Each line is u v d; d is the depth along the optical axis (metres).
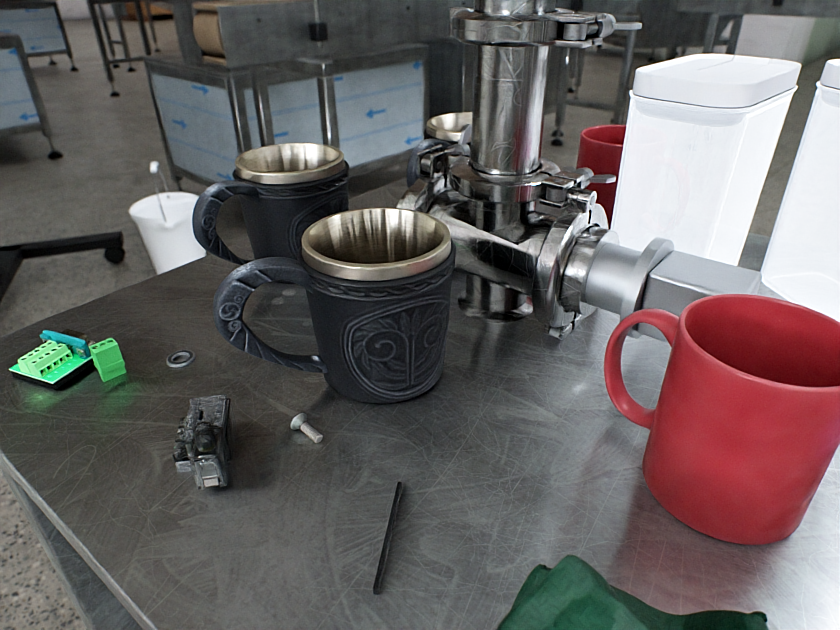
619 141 0.618
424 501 0.312
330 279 0.331
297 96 2.206
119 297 0.502
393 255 0.412
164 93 2.362
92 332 0.455
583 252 0.395
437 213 0.461
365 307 0.335
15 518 1.189
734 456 0.264
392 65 2.496
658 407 0.306
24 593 1.048
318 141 2.350
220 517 0.304
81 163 3.260
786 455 0.256
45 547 0.508
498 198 0.403
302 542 0.291
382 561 0.276
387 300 0.332
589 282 0.401
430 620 0.256
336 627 0.254
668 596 0.266
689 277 0.364
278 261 0.339
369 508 0.309
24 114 3.173
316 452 0.344
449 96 2.957
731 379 0.250
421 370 0.374
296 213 0.479
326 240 0.386
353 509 0.308
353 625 0.255
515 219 0.427
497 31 0.350
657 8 3.660
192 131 2.327
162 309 0.485
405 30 2.040
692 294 0.358
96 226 2.489
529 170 0.412
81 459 0.340
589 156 0.570
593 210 0.407
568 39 0.348
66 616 1.011
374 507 0.309
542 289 0.397
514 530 0.296
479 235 0.438
